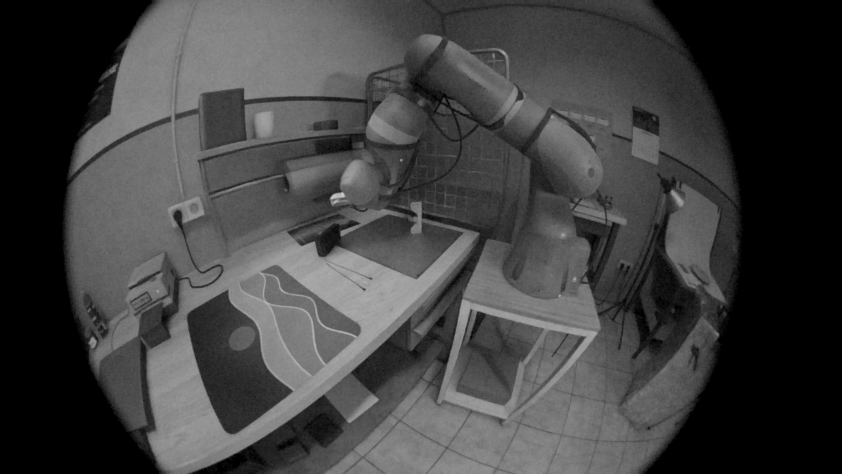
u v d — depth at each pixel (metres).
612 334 1.027
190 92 0.380
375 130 0.466
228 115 0.454
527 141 0.383
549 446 0.508
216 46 0.365
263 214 0.819
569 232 0.445
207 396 0.194
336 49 0.814
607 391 0.638
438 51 0.296
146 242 0.374
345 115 1.021
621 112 0.835
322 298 0.501
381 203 0.605
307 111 0.843
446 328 1.046
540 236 0.483
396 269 0.619
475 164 1.873
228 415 0.179
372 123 0.468
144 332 0.193
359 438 0.606
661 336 0.557
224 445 0.122
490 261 0.687
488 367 0.880
